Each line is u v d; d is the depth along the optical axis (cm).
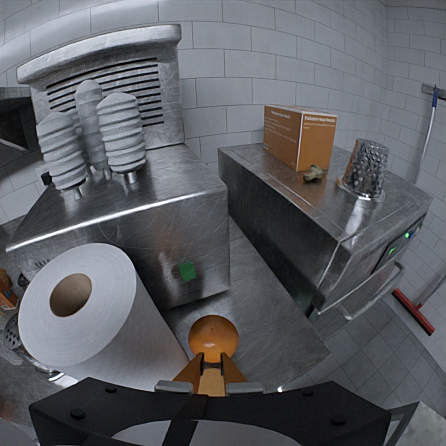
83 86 18.7
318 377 85.0
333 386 6.9
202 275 32.3
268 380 24.5
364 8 43.9
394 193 38.4
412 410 19.2
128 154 22.5
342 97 73.0
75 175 21.1
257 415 5.5
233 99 59.6
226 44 47.2
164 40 25.1
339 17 47.0
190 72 49.6
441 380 51.2
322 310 34.0
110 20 30.4
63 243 19.6
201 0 35.2
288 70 58.7
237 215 63.7
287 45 52.3
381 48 60.6
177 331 32.1
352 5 42.8
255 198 48.9
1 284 27.4
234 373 11.4
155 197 23.1
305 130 40.4
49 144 17.1
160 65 31.2
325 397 6.0
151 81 32.5
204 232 27.4
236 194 59.8
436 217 72.5
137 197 23.4
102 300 12.2
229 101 59.5
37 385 18.0
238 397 7.2
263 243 51.1
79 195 24.2
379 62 66.0
